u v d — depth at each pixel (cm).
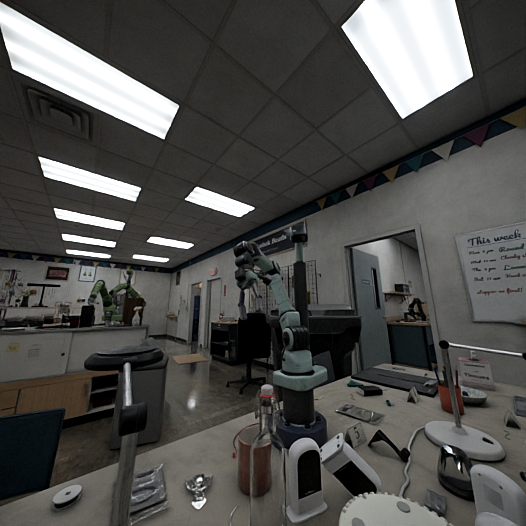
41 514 41.3
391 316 411.5
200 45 158.0
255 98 197.6
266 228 478.6
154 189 345.8
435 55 165.3
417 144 253.8
